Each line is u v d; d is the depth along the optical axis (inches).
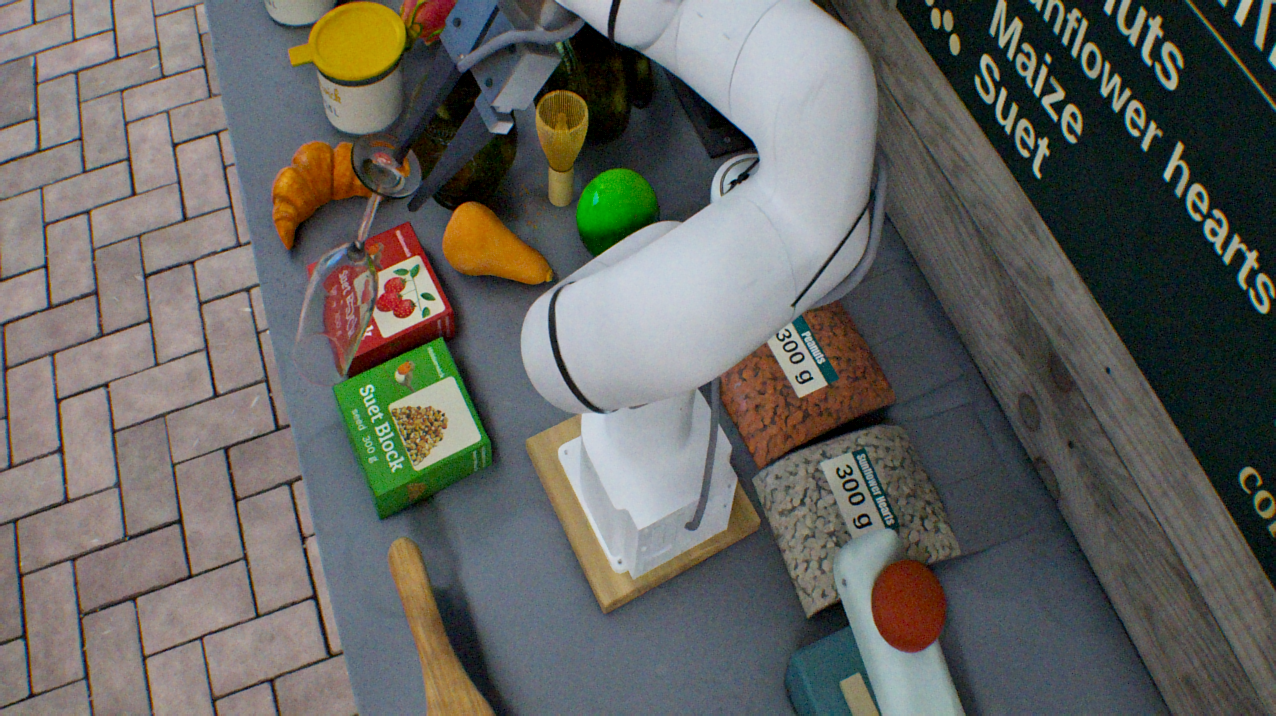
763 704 40.05
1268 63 29.22
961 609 42.51
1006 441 46.74
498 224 48.16
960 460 46.08
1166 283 35.22
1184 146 33.11
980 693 40.74
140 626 74.90
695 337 26.40
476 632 40.74
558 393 32.76
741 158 49.62
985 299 45.94
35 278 89.84
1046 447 44.10
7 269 90.09
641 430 39.15
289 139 52.97
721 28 26.65
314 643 75.49
